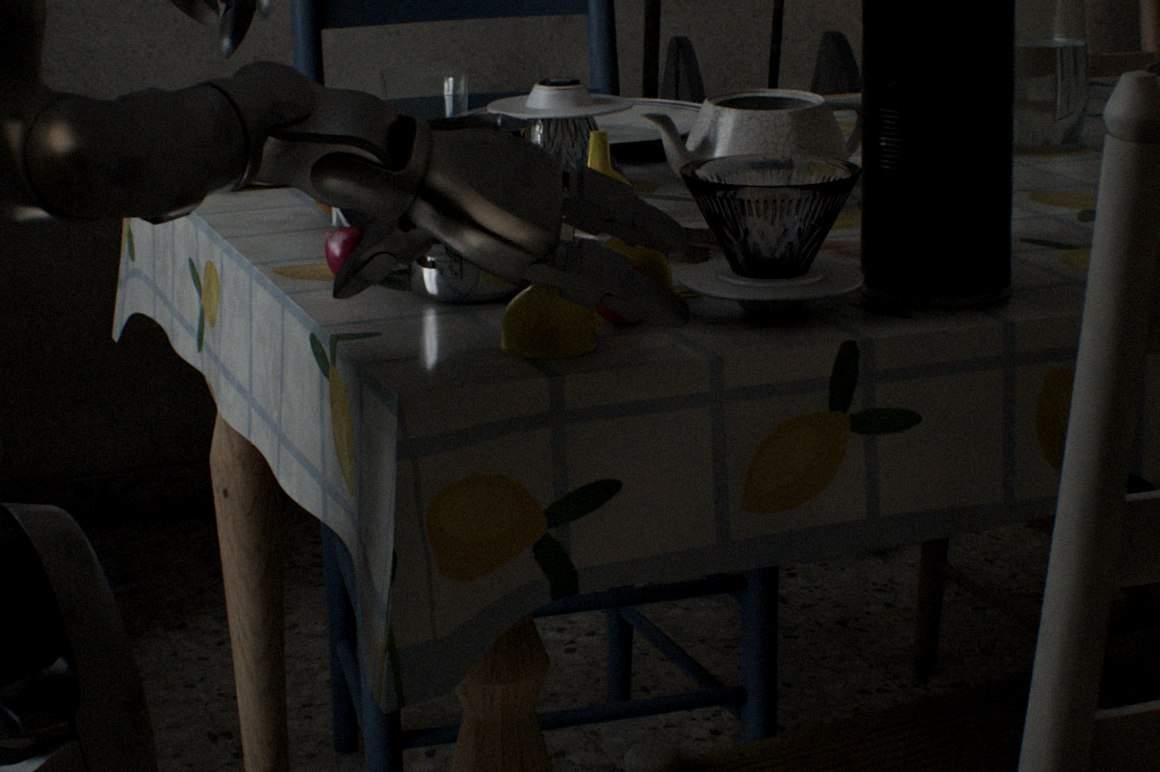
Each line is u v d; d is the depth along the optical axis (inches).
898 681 108.65
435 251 56.59
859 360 53.83
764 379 53.06
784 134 67.45
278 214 70.33
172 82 129.73
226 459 82.54
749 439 53.18
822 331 54.66
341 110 48.19
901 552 126.17
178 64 129.59
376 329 55.89
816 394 53.59
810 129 67.76
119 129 44.49
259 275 62.58
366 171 48.10
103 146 44.15
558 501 51.88
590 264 49.77
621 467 52.26
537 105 71.41
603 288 49.86
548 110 70.91
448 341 54.57
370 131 48.04
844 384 53.80
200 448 135.64
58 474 132.97
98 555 128.70
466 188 48.80
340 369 54.71
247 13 59.81
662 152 79.42
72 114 43.90
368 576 52.34
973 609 117.44
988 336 54.95
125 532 132.51
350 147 47.80
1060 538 42.80
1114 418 41.52
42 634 47.84
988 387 55.23
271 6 57.69
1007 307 56.58
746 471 53.28
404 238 50.48
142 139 44.80
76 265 130.36
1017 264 61.25
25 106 43.53
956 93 55.16
